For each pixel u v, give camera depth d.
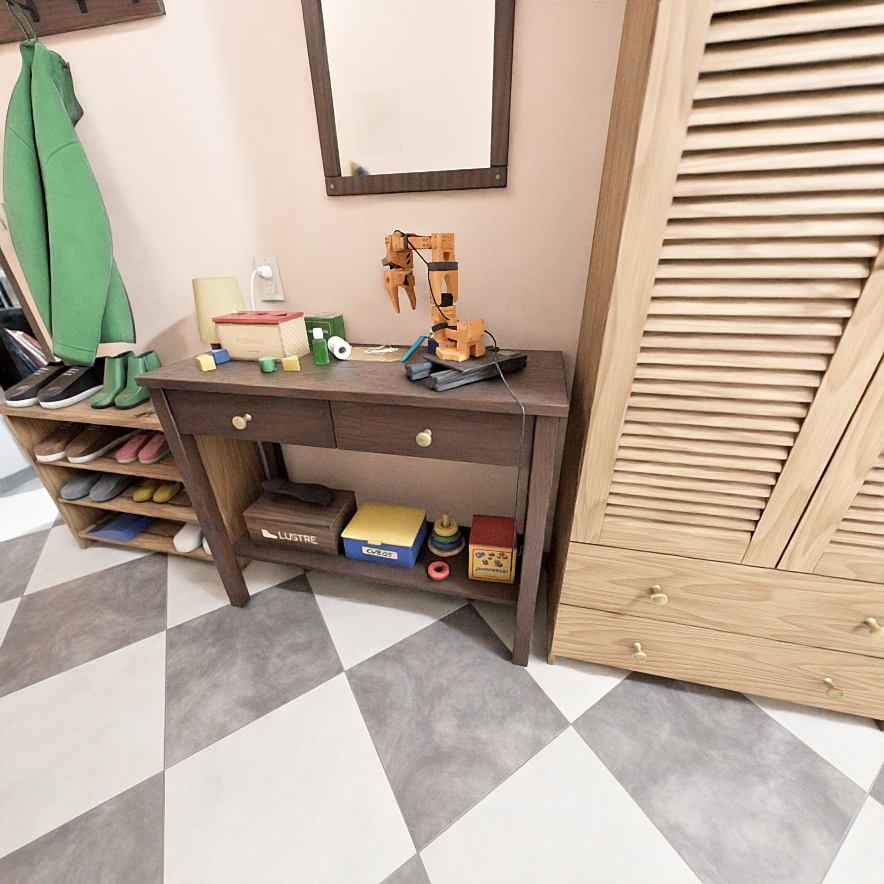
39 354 2.047
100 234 1.093
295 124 0.971
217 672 1.109
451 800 0.845
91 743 0.957
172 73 0.983
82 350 1.100
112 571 1.461
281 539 1.242
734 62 0.488
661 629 0.929
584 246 0.947
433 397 0.775
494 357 0.821
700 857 0.760
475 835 0.795
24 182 1.009
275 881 0.744
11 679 1.103
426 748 0.932
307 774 0.892
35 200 1.025
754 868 0.746
